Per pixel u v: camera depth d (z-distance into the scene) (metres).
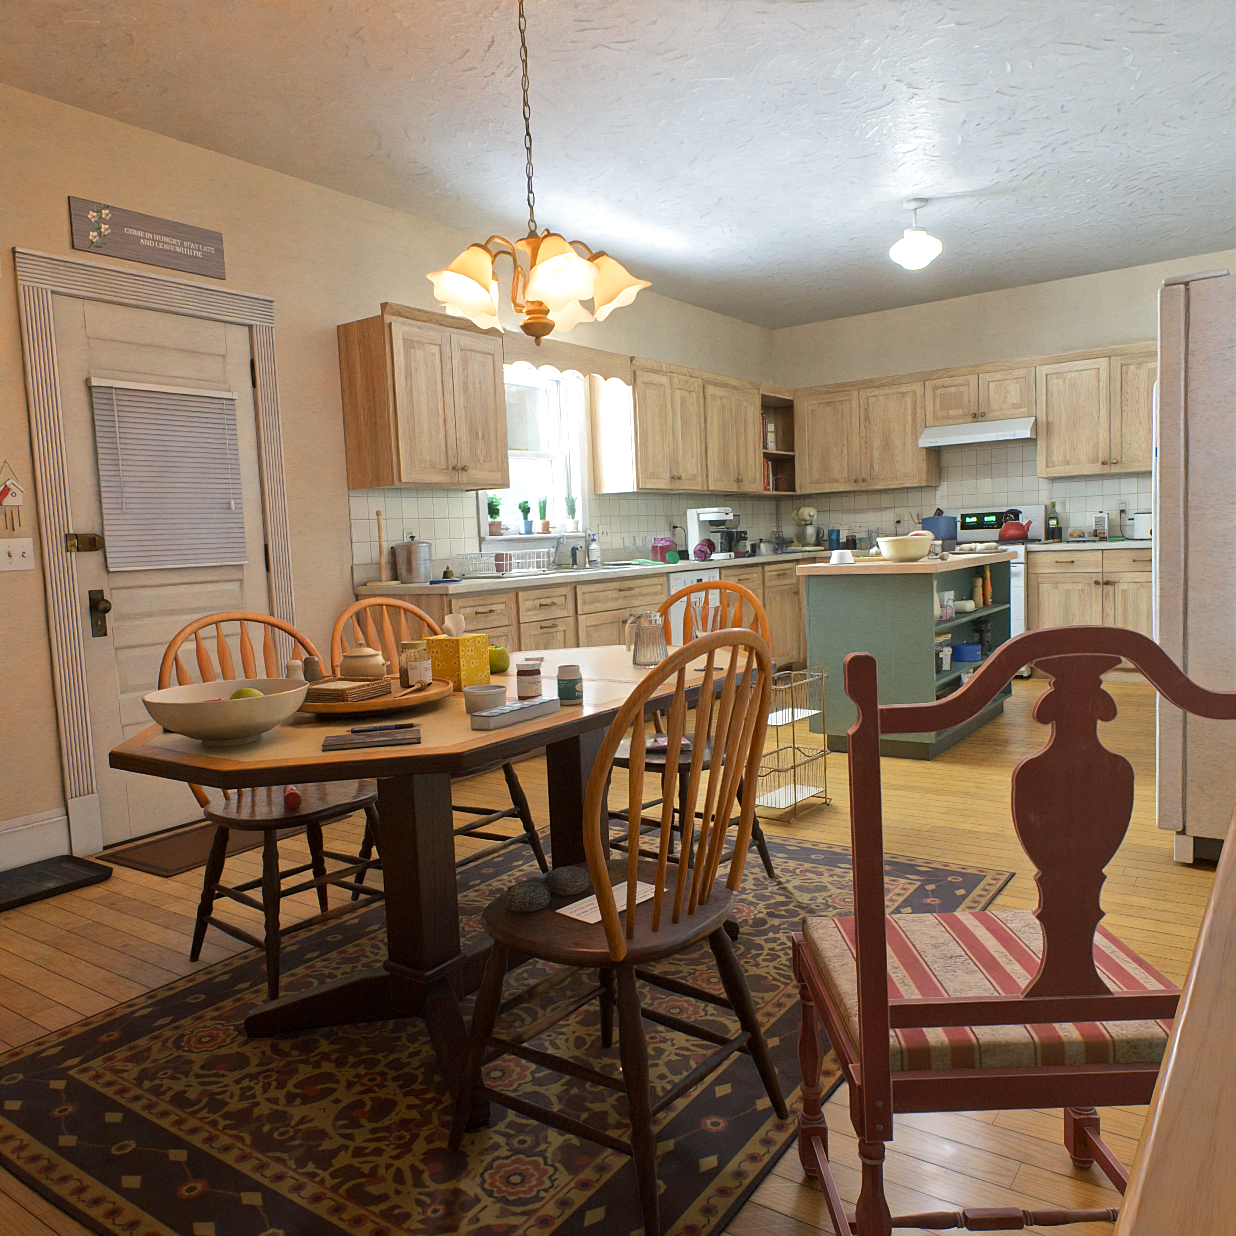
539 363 5.294
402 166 4.328
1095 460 6.612
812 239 5.697
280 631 4.346
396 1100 1.944
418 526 5.023
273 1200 1.661
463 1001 2.353
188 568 4.010
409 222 4.953
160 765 1.697
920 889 2.941
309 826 2.850
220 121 3.797
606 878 1.492
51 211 3.559
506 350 5.078
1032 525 7.102
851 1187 1.636
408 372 4.516
